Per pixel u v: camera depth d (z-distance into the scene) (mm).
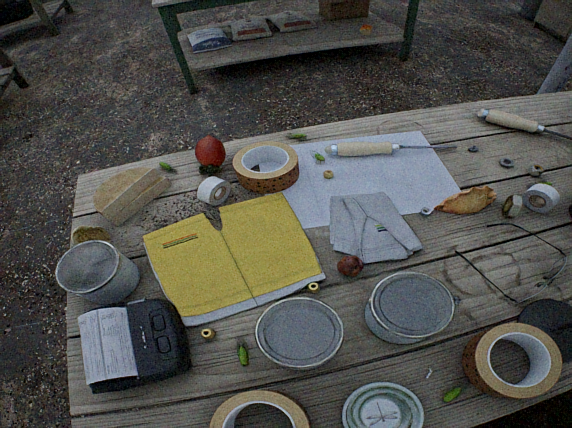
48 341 1194
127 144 1854
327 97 1983
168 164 689
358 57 2274
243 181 608
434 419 385
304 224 576
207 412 410
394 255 518
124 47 2719
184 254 549
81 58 2686
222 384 431
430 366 426
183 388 430
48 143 1942
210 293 506
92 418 407
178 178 662
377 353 443
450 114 731
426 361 431
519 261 507
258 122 1876
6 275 1388
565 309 447
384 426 379
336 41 2053
